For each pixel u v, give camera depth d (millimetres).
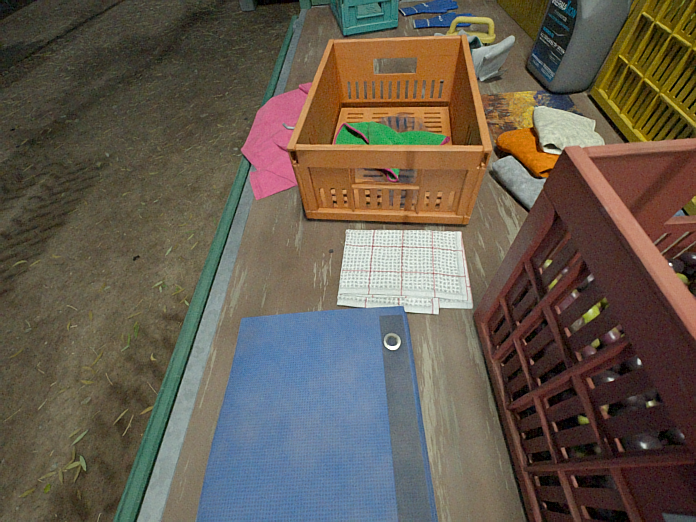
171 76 2488
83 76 2613
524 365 323
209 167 1750
